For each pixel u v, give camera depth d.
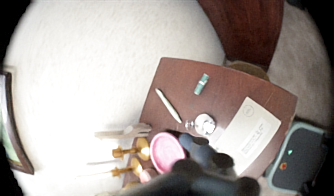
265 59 0.430
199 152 0.079
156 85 0.337
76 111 0.222
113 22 0.197
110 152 0.364
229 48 0.606
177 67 0.282
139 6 0.214
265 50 0.359
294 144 0.214
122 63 0.275
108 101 0.291
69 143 0.222
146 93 0.384
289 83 0.388
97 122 0.285
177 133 0.256
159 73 0.334
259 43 0.349
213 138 0.191
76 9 0.104
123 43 0.248
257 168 0.113
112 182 0.437
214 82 0.204
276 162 0.283
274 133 0.104
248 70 0.622
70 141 0.224
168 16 0.294
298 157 0.159
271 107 0.116
